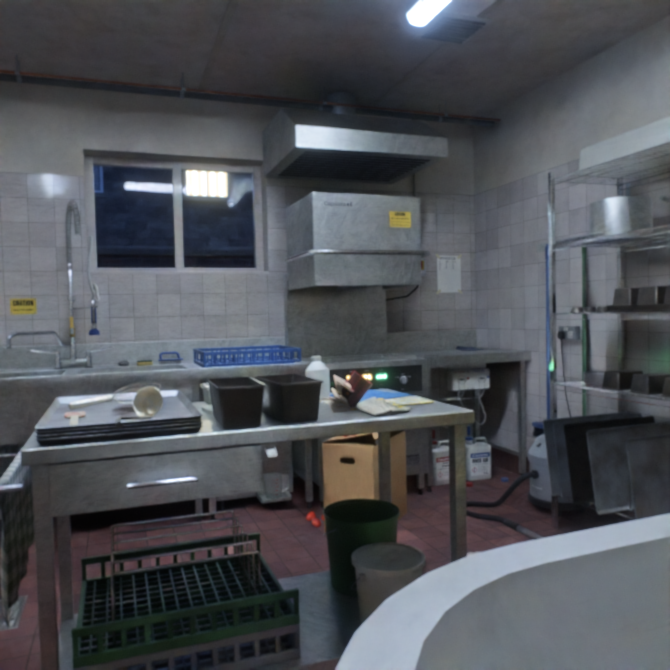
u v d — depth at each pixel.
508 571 0.186
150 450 1.531
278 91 4.068
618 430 3.023
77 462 1.478
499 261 4.583
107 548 3.206
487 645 0.173
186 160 4.244
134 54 3.447
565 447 3.190
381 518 2.309
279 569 2.887
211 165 4.323
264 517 3.640
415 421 1.778
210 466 1.582
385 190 4.612
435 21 3.118
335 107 4.112
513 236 4.413
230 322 4.247
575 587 0.194
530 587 0.187
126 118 3.982
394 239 3.890
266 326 4.333
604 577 0.199
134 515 3.736
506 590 0.182
